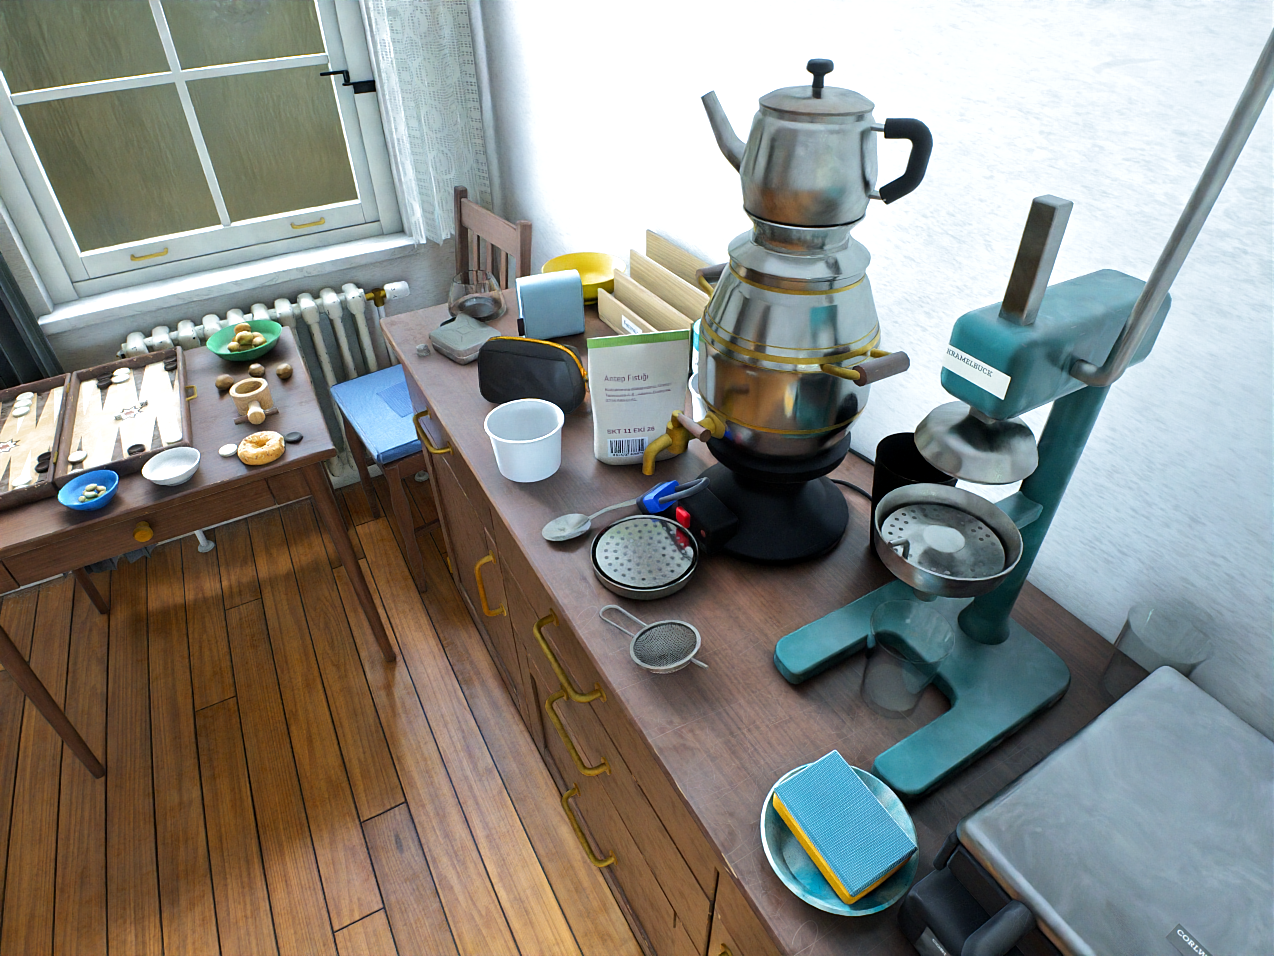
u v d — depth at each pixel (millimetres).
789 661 684
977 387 451
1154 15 520
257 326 1708
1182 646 662
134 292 1744
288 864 1370
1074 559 742
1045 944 399
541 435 1004
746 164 626
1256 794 444
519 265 1642
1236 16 474
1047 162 635
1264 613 586
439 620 1871
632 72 1192
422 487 2313
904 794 580
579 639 744
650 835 827
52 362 1615
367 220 2001
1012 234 689
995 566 539
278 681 1721
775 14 867
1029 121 637
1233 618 611
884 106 772
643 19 1114
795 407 691
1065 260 650
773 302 654
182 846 1393
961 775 615
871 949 507
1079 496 714
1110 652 716
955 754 603
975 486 832
